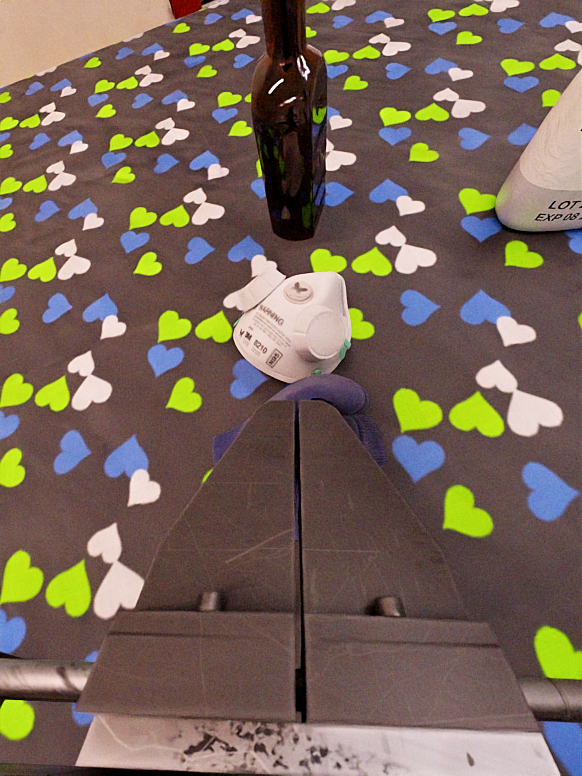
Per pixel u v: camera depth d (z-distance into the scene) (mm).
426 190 298
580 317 231
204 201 335
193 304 285
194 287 292
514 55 355
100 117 427
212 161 358
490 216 276
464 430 213
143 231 330
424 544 66
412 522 70
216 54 448
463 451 208
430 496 200
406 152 321
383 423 222
